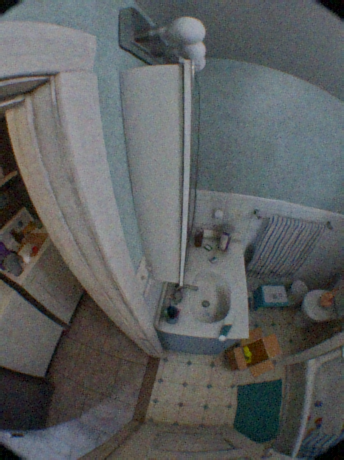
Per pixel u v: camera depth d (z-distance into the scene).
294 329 1.335
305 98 0.534
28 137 0.129
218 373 1.139
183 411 0.853
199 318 0.989
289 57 0.282
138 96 0.233
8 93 0.067
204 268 1.140
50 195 0.184
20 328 0.814
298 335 1.264
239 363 0.878
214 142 0.894
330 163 0.726
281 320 1.462
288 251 1.214
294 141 0.743
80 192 0.191
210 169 1.014
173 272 0.548
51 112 0.119
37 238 1.268
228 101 0.710
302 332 1.276
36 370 0.820
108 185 0.239
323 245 1.168
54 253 1.284
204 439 0.432
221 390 0.993
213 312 1.018
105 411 0.799
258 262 1.354
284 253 1.236
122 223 0.346
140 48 0.189
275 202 1.042
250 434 0.503
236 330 0.789
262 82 0.574
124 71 0.200
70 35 0.062
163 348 1.342
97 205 0.226
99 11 0.067
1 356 0.516
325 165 0.752
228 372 1.132
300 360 0.847
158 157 0.309
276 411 0.641
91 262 0.286
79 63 0.106
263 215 1.143
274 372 1.019
